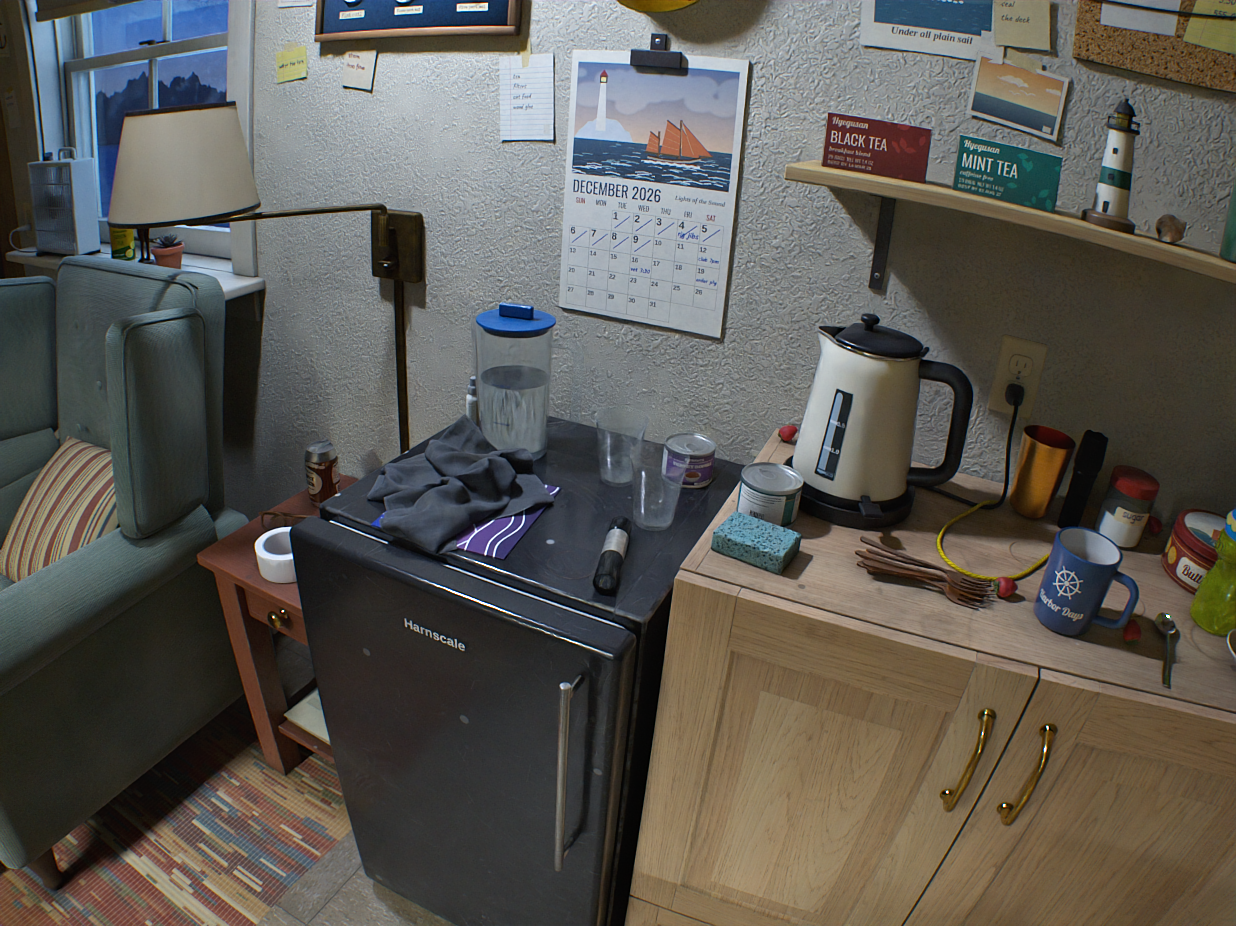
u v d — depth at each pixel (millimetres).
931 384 1086
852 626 759
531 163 1219
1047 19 822
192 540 1327
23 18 1639
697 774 920
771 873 941
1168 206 844
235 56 1368
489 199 1275
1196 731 625
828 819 864
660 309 1218
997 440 1071
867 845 861
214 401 1403
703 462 1116
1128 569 868
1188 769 649
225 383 1749
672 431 1294
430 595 881
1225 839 654
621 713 846
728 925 1022
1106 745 676
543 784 932
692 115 1082
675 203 1144
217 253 1728
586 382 1328
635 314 1239
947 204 809
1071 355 980
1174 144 810
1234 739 609
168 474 1262
